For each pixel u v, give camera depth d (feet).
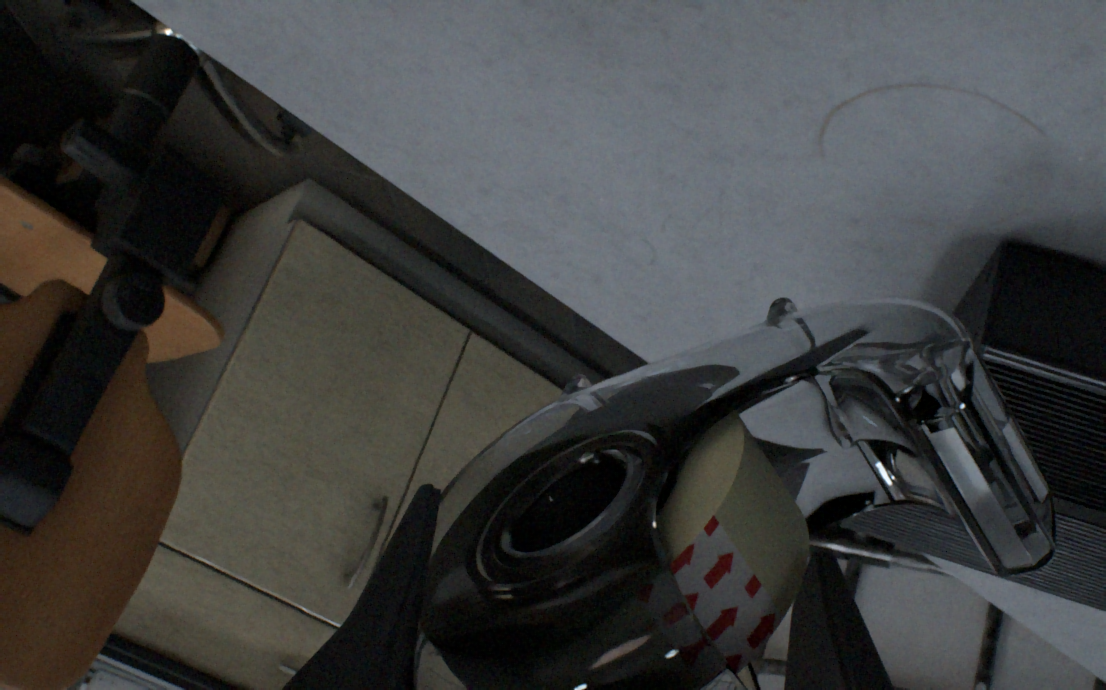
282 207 7.385
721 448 0.579
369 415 7.067
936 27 0.984
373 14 1.206
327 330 6.988
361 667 0.469
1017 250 1.173
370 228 7.481
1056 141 1.052
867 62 1.043
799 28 1.034
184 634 6.263
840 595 0.550
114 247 4.379
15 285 5.455
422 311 7.379
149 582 6.197
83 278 5.068
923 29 0.990
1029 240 1.182
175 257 4.457
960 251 1.233
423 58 1.243
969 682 6.201
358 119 1.382
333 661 0.469
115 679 6.673
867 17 0.999
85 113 7.493
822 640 0.540
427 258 7.691
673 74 1.139
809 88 1.095
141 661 6.054
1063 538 1.436
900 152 1.131
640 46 1.120
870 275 1.322
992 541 0.506
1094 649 2.089
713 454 0.579
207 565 6.428
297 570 6.672
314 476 6.811
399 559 0.521
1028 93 1.014
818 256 1.323
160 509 4.585
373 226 7.495
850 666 0.515
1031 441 1.254
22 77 7.353
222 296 7.382
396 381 7.204
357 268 7.161
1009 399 1.195
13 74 7.357
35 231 4.782
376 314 7.191
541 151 1.320
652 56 1.126
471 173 1.405
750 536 0.551
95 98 7.287
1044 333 1.136
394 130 1.378
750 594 0.547
